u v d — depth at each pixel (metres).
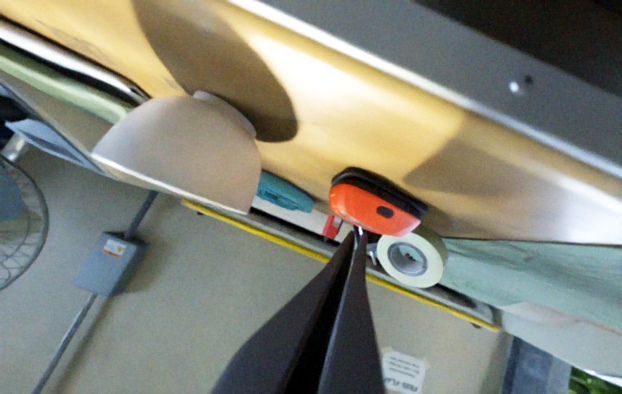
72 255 0.631
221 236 0.684
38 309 0.601
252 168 0.085
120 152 0.057
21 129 0.266
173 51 0.062
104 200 0.663
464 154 0.054
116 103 0.104
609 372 0.324
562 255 0.093
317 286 0.070
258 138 0.107
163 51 0.064
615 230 0.060
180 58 0.064
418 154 0.063
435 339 0.707
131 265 0.619
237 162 0.076
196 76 0.071
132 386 0.598
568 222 0.066
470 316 0.484
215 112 0.073
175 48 0.060
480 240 0.121
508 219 0.081
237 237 0.689
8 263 0.611
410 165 0.071
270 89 0.061
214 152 0.068
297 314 0.062
